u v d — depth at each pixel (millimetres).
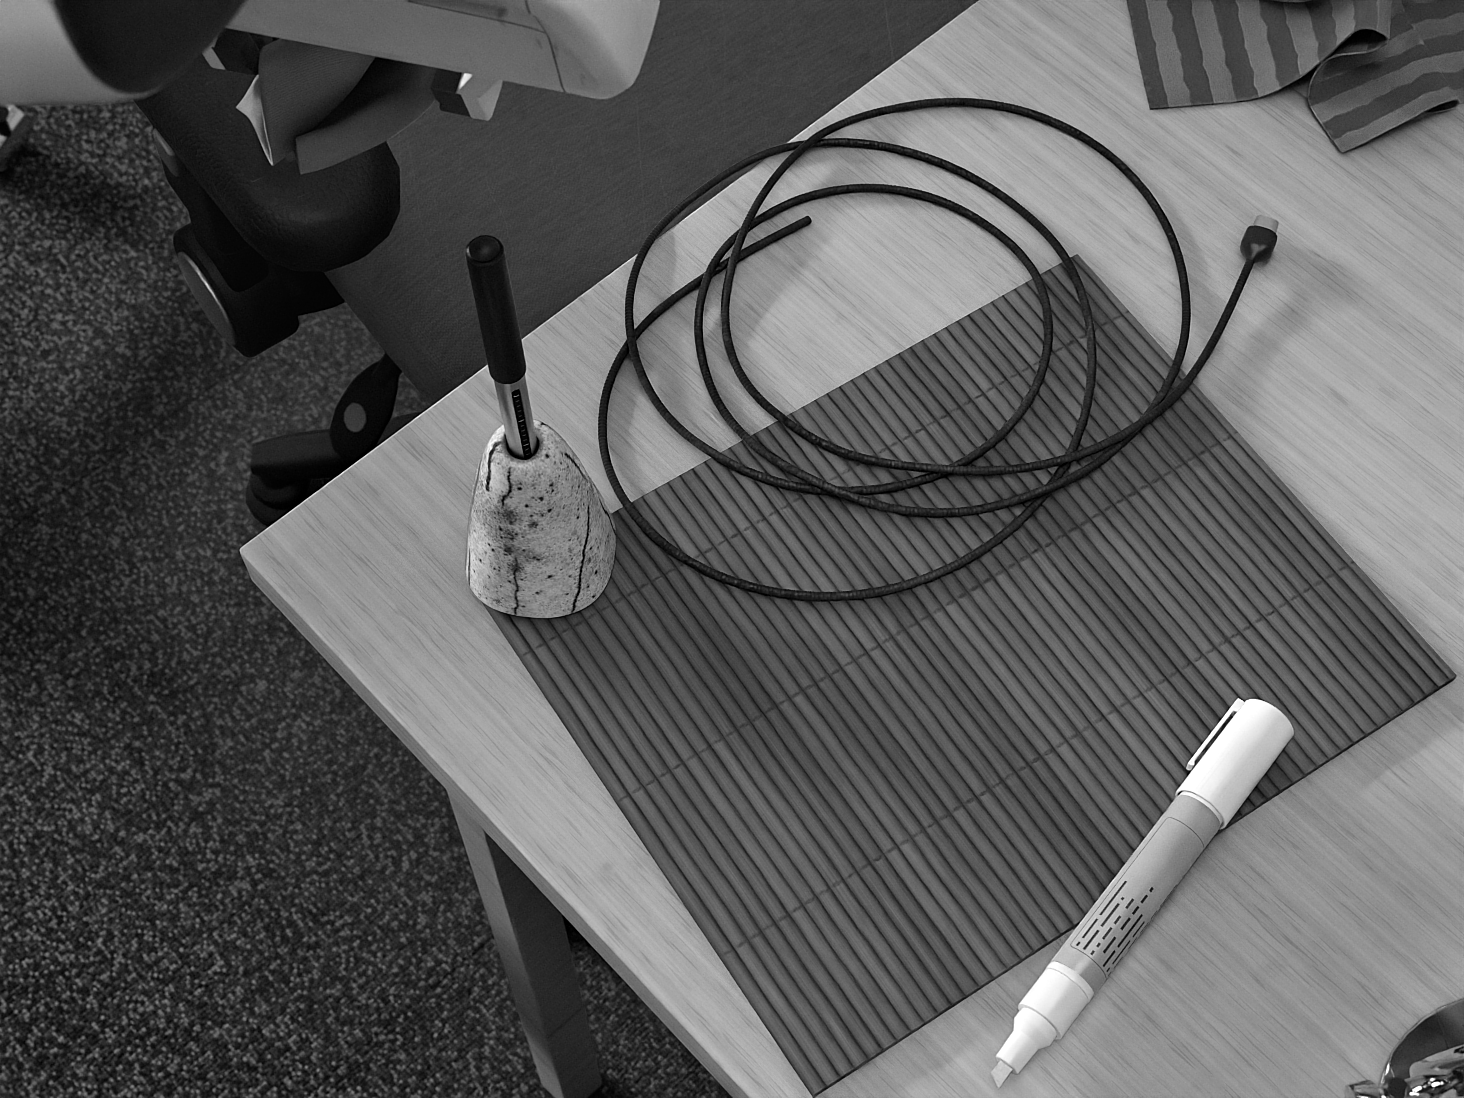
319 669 1626
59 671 1629
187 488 1703
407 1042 1489
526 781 790
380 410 1344
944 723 793
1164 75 941
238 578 1664
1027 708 796
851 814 777
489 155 1173
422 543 838
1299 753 785
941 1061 738
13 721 1610
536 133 1180
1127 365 867
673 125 1184
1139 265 895
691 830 775
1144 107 935
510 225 1151
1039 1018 724
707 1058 748
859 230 906
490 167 1169
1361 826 776
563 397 869
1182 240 901
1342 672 801
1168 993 748
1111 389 861
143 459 1717
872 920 758
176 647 1637
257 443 1648
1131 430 844
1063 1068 736
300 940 1525
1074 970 730
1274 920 760
